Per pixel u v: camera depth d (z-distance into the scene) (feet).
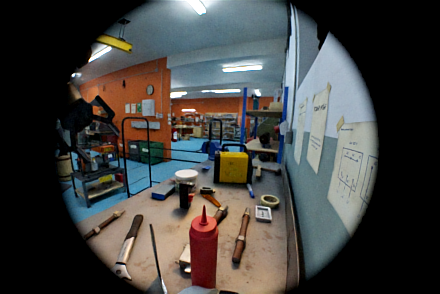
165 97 12.667
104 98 16.561
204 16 6.846
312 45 2.492
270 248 1.232
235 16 6.751
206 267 0.764
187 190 1.771
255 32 8.102
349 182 0.568
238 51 9.631
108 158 6.712
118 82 15.054
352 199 0.514
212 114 33.864
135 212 1.664
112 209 1.661
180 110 37.364
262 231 1.463
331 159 0.830
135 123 14.451
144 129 14.290
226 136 31.878
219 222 1.599
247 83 19.931
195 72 16.335
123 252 1.022
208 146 4.530
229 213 1.774
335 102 0.825
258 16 6.575
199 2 5.617
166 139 13.318
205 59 10.671
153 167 12.006
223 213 1.674
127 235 1.188
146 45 9.880
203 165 3.717
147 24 7.302
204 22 7.382
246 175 2.640
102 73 15.450
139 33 8.181
